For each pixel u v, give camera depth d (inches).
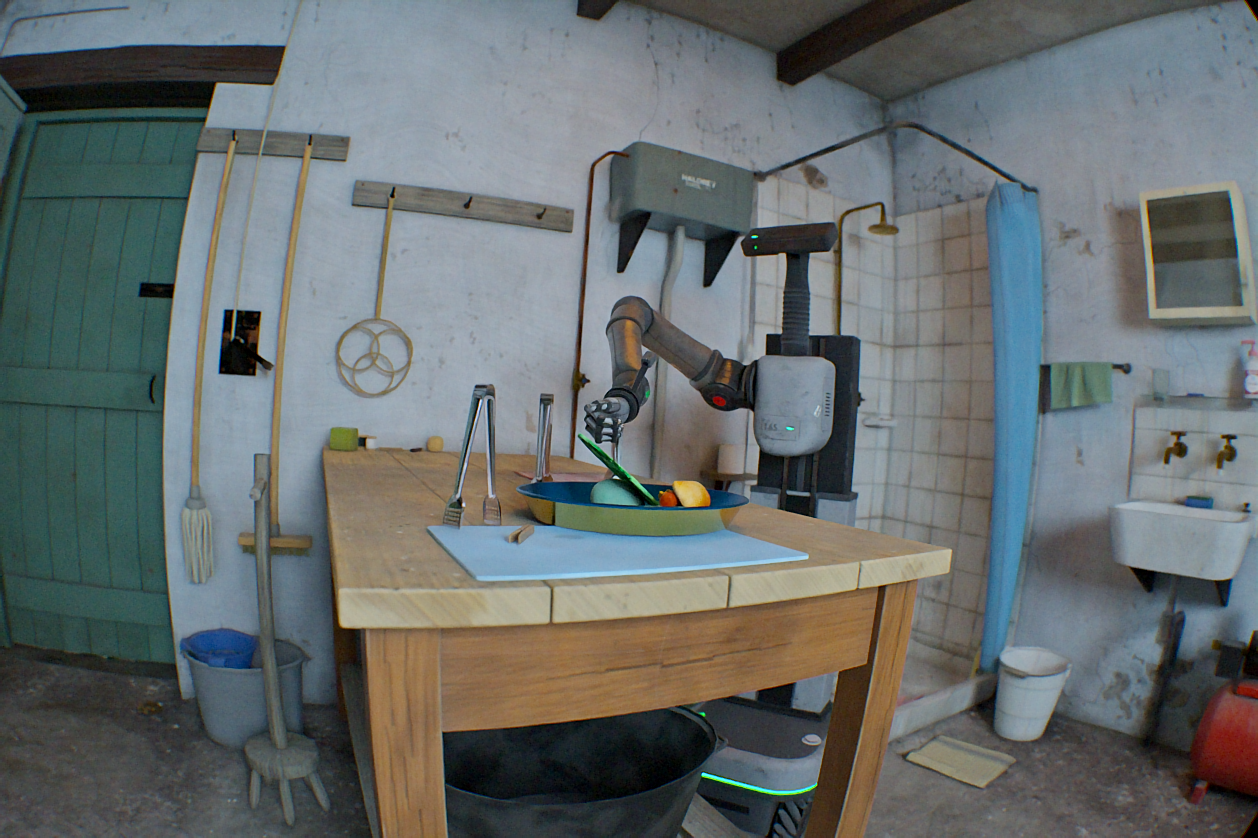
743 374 60.64
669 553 29.35
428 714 22.64
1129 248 68.78
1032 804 52.39
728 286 96.27
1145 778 50.40
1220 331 55.98
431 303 78.31
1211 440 56.98
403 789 22.18
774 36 94.04
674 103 91.43
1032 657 75.68
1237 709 40.55
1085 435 76.22
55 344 64.81
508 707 24.61
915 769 64.98
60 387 64.87
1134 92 63.74
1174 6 52.02
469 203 77.21
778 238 57.00
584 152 85.85
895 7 74.35
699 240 93.91
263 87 66.95
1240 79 46.25
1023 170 84.94
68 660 63.36
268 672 49.76
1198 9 49.08
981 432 93.17
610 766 48.83
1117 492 70.59
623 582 24.55
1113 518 58.20
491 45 79.39
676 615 27.68
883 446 110.64
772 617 29.93
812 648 31.18
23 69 49.79
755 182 97.78
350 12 70.75
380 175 74.60
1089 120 72.26
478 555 26.27
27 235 61.12
